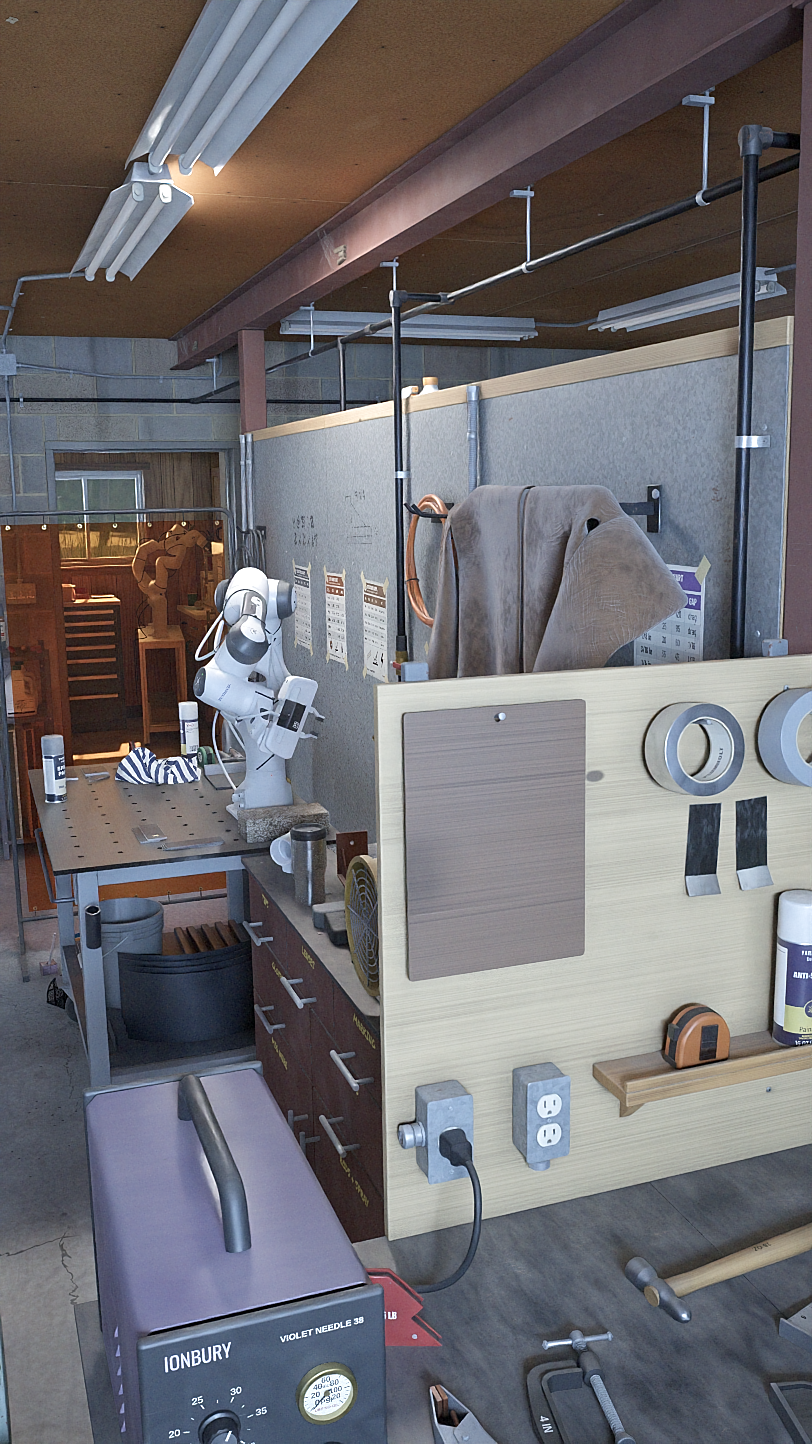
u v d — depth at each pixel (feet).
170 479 32.678
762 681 5.178
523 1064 5.090
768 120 8.961
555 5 6.762
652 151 9.785
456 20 6.967
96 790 12.752
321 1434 3.178
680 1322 4.462
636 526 6.534
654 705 5.018
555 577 6.940
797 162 6.017
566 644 6.405
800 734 5.291
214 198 11.168
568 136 7.467
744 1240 4.983
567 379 7.655
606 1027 5.200
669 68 6.612
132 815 11.744
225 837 10.955
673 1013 5.307
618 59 7.094
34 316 18.372
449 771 4.685
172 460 32.613
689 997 5.322
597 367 7.289
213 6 6.159
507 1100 5.093
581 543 6.467
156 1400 3.000
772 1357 4.300
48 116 8.618
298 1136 9.266
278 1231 3.433
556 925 4.947
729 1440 3.923
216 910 17.907
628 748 5.009
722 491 6.203
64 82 7.906
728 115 8.833
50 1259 9.741
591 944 5.105
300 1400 3.104
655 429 6.752
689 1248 4.938
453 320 19.008
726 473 6.159
